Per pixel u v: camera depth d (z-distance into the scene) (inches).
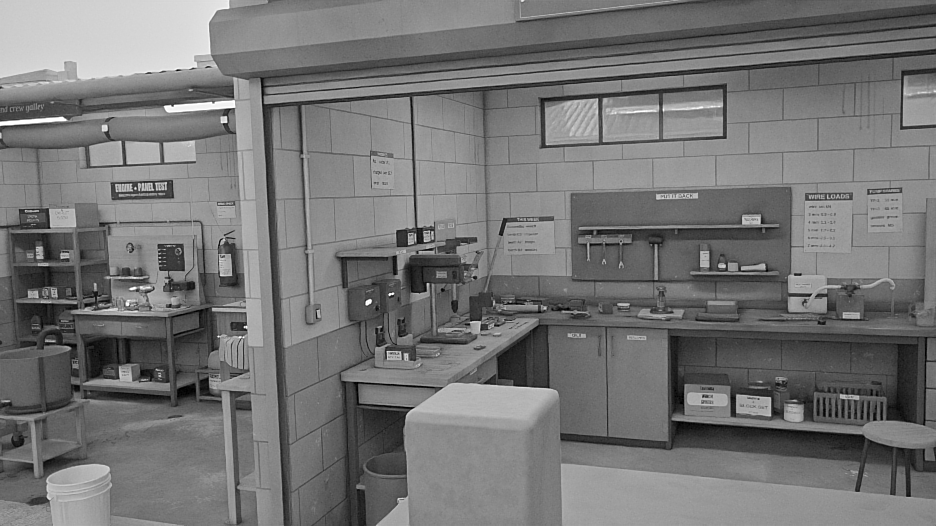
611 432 211.69
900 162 205.07
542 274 241.41
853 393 214.17
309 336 144.64
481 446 10.91
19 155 300.58
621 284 233.25
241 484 168.72
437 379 148.21
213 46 123.84
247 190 136.72
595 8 101.90
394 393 154.96
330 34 116.53
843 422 197.69
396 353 158.51
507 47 110.29
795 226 215.21
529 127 238.46
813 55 101.97
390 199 178.04
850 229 210.48
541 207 239.52
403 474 149.45
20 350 213.98
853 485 179.99
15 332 299.03
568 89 233.25
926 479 182.52
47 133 170.87
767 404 202.33
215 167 279.63
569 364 213.97
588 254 233.33
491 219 245.48
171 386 266.00
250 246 137.60
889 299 208.96
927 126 204.95
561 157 235.91
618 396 210.09
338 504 155.26
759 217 213.87
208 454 215.42
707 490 16.41
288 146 137.83
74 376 297.44
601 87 229.84
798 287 208.76
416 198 190.69
